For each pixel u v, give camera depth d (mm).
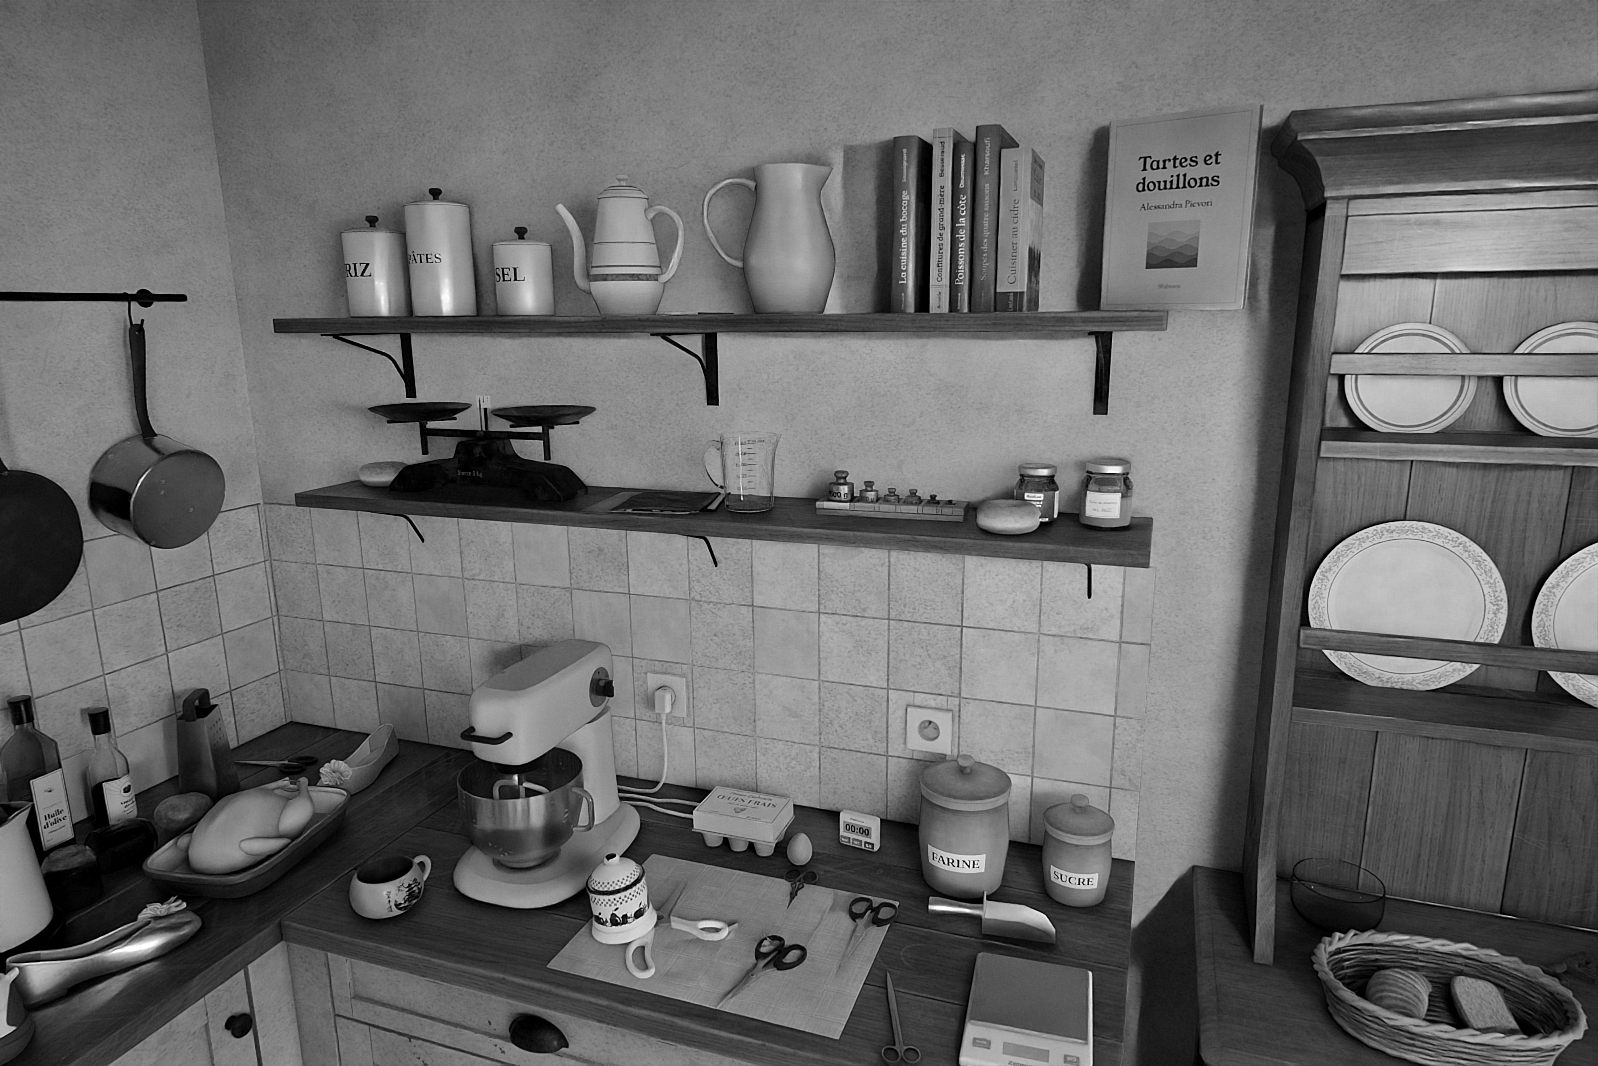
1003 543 1440
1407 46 1351
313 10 1924
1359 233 1242
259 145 2035
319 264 2047
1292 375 1456
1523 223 1183
